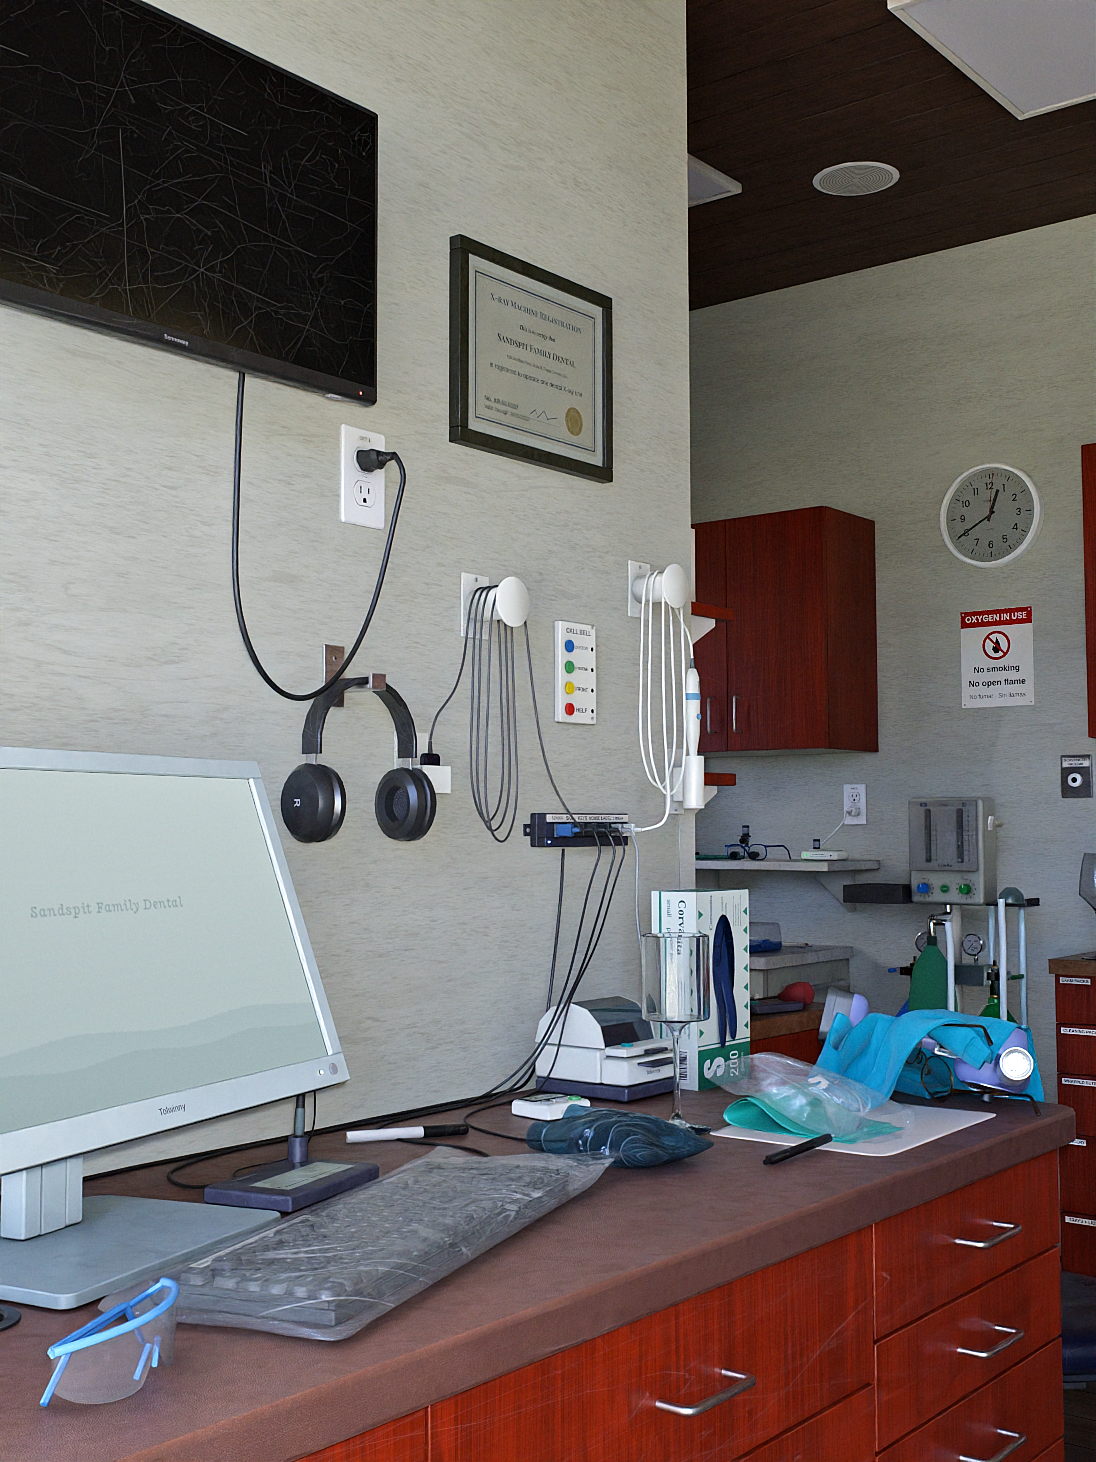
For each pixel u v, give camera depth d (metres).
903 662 4.493
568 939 2.156
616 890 2.244
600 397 2.241
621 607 2.282
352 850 1.853
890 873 4.487
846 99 3.544
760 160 3.867
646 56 2.389
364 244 1.746
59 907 1.235
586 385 2.216
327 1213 1.308
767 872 4.732
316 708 1.756
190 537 1.689
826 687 4.313
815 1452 1.463
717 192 4.019
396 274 1.950
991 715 4.325
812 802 4.650
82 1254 1.226
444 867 1.972
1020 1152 1.783
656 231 2.390
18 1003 1.160
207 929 1.387
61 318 1.452
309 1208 1.428
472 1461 1.108
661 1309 1.247
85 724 1.579
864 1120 1.812
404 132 1.972
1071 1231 3.554
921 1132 1.772
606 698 2.245
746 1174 1.562
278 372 1.642
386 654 1.909
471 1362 1.074
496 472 2.081
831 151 3.817
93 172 1.475
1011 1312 1.807
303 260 1.675
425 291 1.990
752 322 4.855
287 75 1.669
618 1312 1.202
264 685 1.760
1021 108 3.553
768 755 4.736
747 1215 1.397
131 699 1.623
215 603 1.712
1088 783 4.141
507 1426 1.138
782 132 3.711
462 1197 1.408
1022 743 4.268
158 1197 1.472
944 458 4.445
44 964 1.198
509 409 2.085
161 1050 1.276
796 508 4.730
